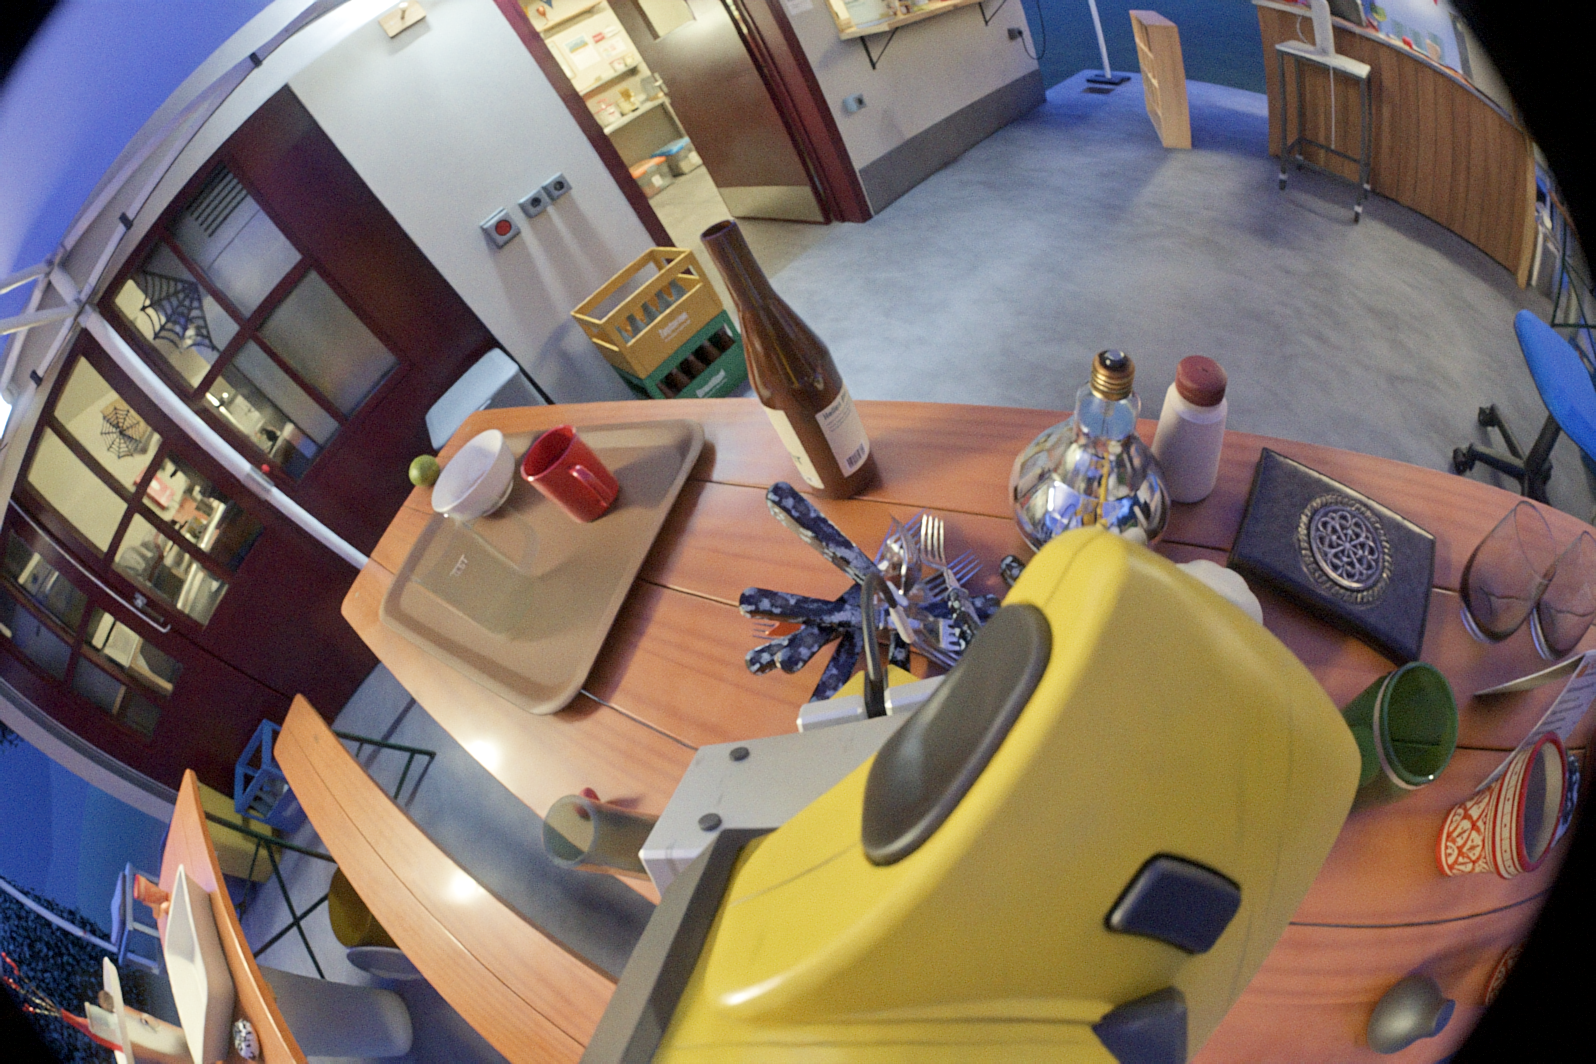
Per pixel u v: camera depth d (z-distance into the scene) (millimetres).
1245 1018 130
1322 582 231
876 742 141
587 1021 531
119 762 1208
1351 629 209
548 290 1771
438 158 1301
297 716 1320
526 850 1256
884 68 2030
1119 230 1661
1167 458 323
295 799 1670
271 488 1228
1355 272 1015
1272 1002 125
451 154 1319
